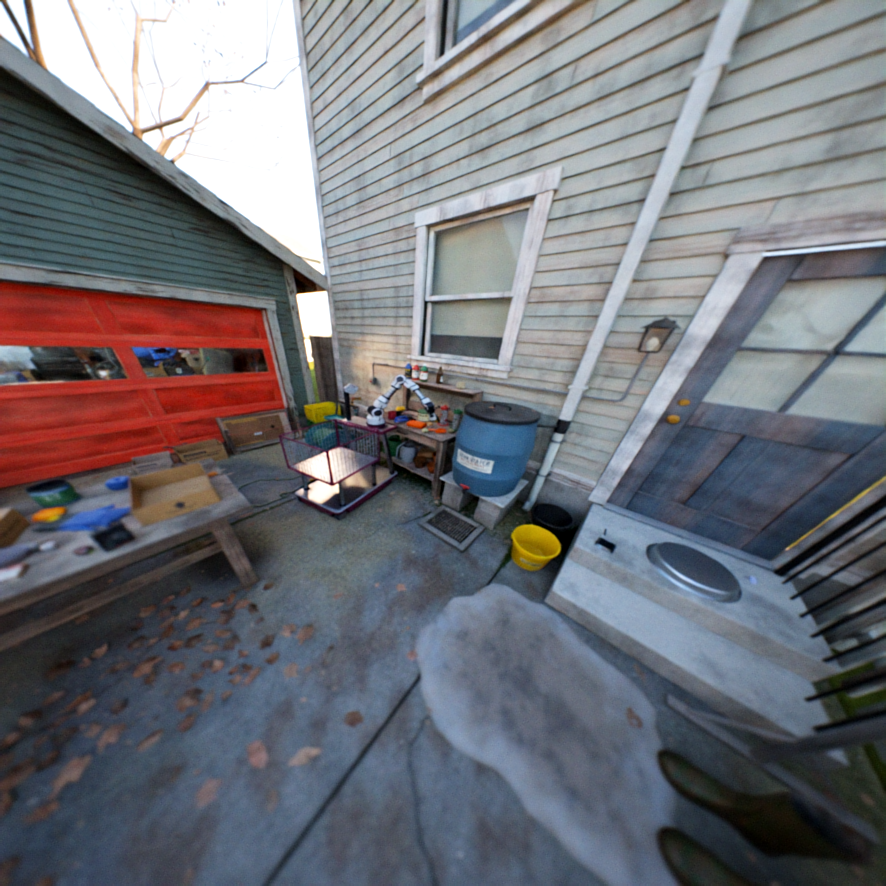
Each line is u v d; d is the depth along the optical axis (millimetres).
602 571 1497
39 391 2100
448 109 1666
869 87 868
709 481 1531
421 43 1625
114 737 908
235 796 813
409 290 2377
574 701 1075
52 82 1505
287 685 1073
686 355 1361
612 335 1551
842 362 1138
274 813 788
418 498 2372
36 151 1660
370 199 2291
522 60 1365
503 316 2032
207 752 893
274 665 1134
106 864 700
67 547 937
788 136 985
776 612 1213
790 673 1099
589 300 1562
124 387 2438
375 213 2308
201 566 1577
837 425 1172
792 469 1315
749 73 992
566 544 1928
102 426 2436
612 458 1774
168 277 2288
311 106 2316
